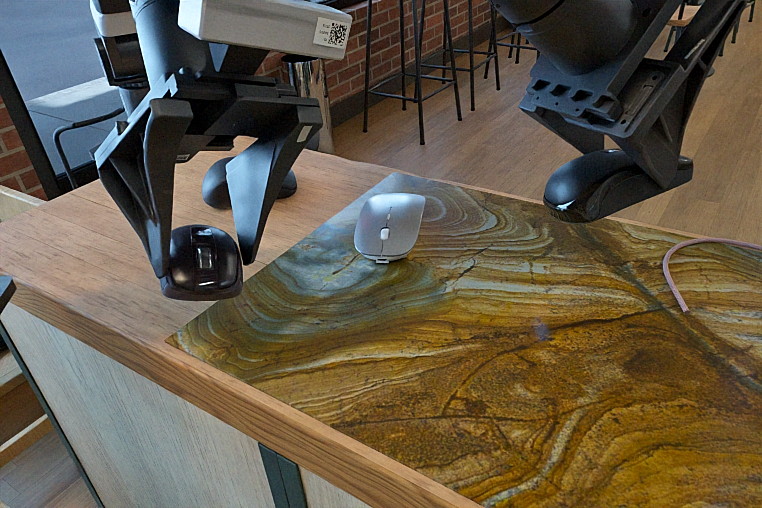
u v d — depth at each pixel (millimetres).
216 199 593
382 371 390
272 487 431
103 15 661
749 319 409
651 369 376
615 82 352
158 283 500
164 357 425
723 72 3518
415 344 410
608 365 381
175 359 420
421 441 341
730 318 411
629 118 352
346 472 353
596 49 352
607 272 464
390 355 403
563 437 337
